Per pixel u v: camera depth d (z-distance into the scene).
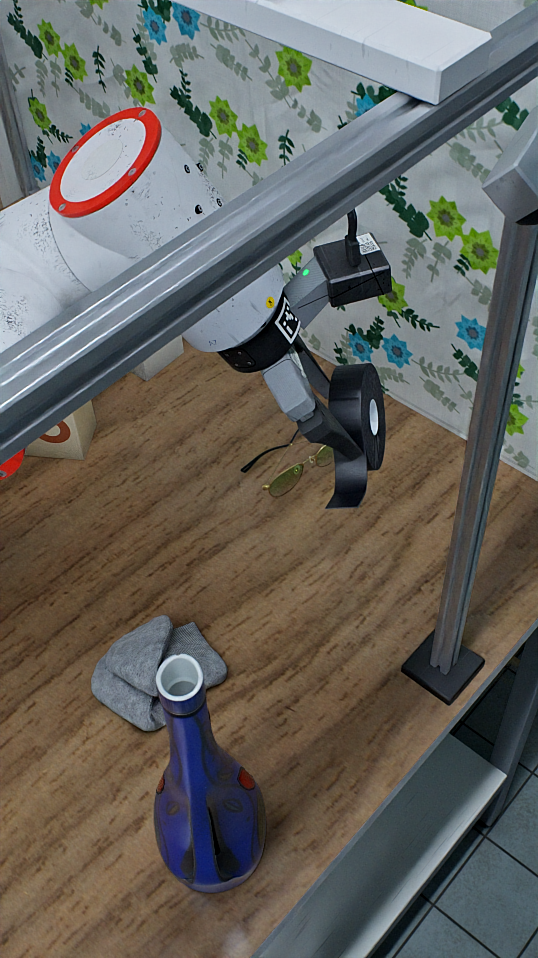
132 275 0.322
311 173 0.363
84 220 0.567
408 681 1.000
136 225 0.568
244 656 1.024
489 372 0.693
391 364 1.216
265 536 1.121
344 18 0.397
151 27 1.147
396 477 1.171
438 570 1.085
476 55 0.384
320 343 1.290
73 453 1.195
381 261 0.660
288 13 0.404
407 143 0.387
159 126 0.564
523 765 1.801
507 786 1.618
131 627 1.050
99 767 0.951
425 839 1.491
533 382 1.070
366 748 0.955
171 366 1.303
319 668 1.012
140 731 0.974
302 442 1.211
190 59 1.135
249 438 1.218
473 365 1.118
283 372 0.676
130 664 0.958
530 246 0.602
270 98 1.085
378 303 1.166
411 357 1.183
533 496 1.146
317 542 1.114
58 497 1.167
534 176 0.538
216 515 1.143
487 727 1.850
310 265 0.678
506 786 1.608
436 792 1.537
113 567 1.101
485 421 0.730
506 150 0.568
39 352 0.303
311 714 0.980
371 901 1.435
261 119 1.114
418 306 1.122
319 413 0.680
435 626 1.040
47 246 0.597
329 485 1.166
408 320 1.148
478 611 1.050
